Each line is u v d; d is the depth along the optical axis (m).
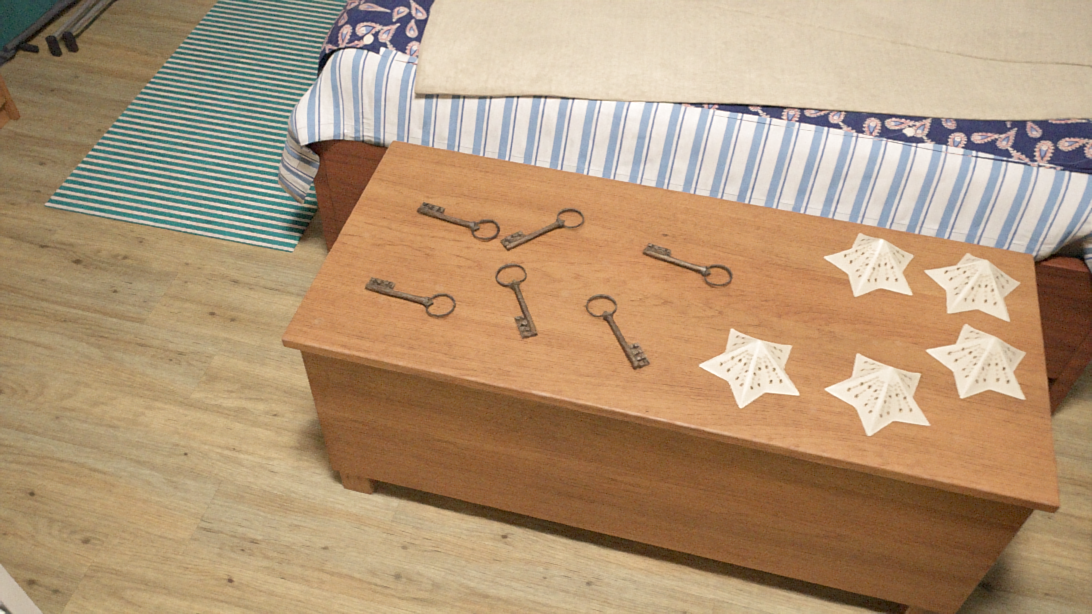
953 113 1.661
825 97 1.686
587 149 1.750
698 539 1.608
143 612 1.639
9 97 2.459
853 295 1.519
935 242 1.600
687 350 1.441
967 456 1.325
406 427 1.581
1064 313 1.724
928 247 1.592
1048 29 1.804
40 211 2.281
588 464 1.526
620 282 1.530
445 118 1.776
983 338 1.398
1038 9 1.859
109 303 2.095
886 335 1.466
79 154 2.418
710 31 1.819
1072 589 1.693
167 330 2.047
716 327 1.471
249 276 2.153
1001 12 1.860
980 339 1.401
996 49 1.779
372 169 1.892
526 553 1.722
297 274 2.160
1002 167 1.603
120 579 1.678
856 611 1.660
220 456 1.845
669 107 1.694
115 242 2.217
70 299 2.101
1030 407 1.381
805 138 1.654
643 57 1.748
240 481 1.810
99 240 2.220
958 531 1.411
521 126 1.752
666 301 1.505
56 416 1.899
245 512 1.767
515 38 1.785
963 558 1.457
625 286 1.524
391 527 1.752
